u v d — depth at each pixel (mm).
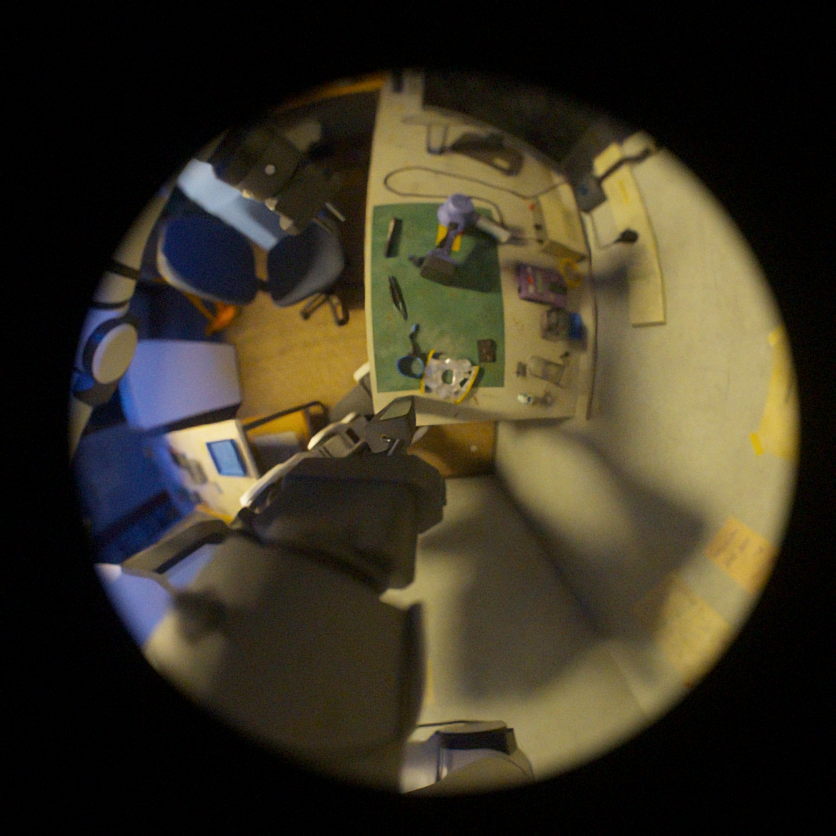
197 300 485
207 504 534
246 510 197
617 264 221
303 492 77
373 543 53
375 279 332
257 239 376
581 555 452
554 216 226
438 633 391
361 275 886
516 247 319
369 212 255
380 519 64
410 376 424
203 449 438
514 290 366
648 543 220
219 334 810
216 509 555
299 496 74
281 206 77
